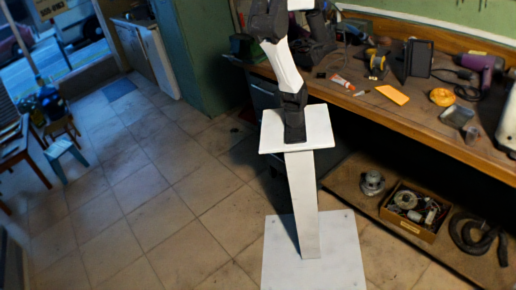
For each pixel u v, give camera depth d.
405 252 1.409
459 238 1.183
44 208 2.116
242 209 1.836
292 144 0.932
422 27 1.201
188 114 2.861
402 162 1.667
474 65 0.997
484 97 0.869
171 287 1.470
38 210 2.107
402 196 1.394
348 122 1.682
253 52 1.365
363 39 1.181
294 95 0.904
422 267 1.322
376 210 1.447
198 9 2.180
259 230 1.691
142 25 2.614
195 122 2.723
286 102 0.972
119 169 2.363
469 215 1.266
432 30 1.169
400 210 1.332
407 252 1.406
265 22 0.713
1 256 1.343
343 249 1.487
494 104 0.847
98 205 2.056
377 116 0.924
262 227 1.705
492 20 0.950
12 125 2.443
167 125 2.771
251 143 2.338
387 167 1.660
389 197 1.409
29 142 3.117
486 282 1.020
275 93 1.395
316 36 0.979
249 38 1.290
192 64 2.356
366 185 1.518
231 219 1.787
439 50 1.193
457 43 1.106
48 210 2.090
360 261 1.413
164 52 2.763
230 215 1.813
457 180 1.483
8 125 2.474
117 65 4.208
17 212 2.124
